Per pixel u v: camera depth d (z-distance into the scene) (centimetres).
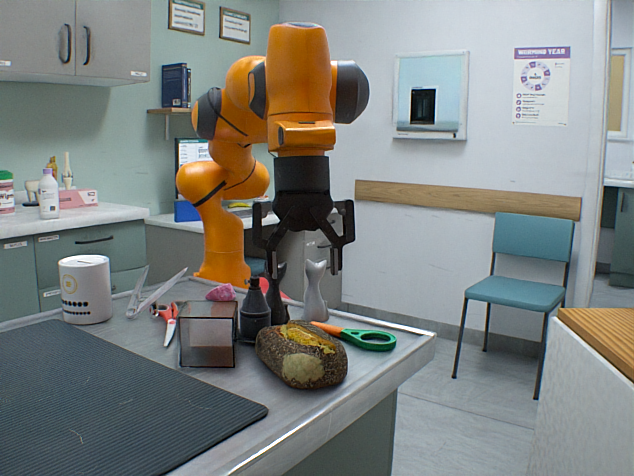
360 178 339.3
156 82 284.0
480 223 297.6
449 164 303.5
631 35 440.0
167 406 61.1
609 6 239.7
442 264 314.7
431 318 323.6
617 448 89.8
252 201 360.6
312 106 67.8
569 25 253.3
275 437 55.1
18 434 52.4
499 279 276.8
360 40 325.0
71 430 54.2
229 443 54.8
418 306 327.7
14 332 81.7
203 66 309.8
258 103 74.5
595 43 246.0
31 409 57.9
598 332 109.4
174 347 80.7
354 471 77.1
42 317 90.8
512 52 272.8
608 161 469.6
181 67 273.5
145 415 58.7
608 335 107.4
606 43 243.7
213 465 50.7
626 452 86.5
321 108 68.5
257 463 51.8
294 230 72.1
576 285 268.9
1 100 215.8
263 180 145.3
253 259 298.6
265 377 71.4
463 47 288.1
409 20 304.2
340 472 73.6
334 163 349.1
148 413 59.2
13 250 173.6
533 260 282.5
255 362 76.2
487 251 297.4
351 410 66.4
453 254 309.7
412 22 303.3
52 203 184.5
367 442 79.3
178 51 293.0
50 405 59.3
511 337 294.7
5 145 220.3
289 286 328.0
